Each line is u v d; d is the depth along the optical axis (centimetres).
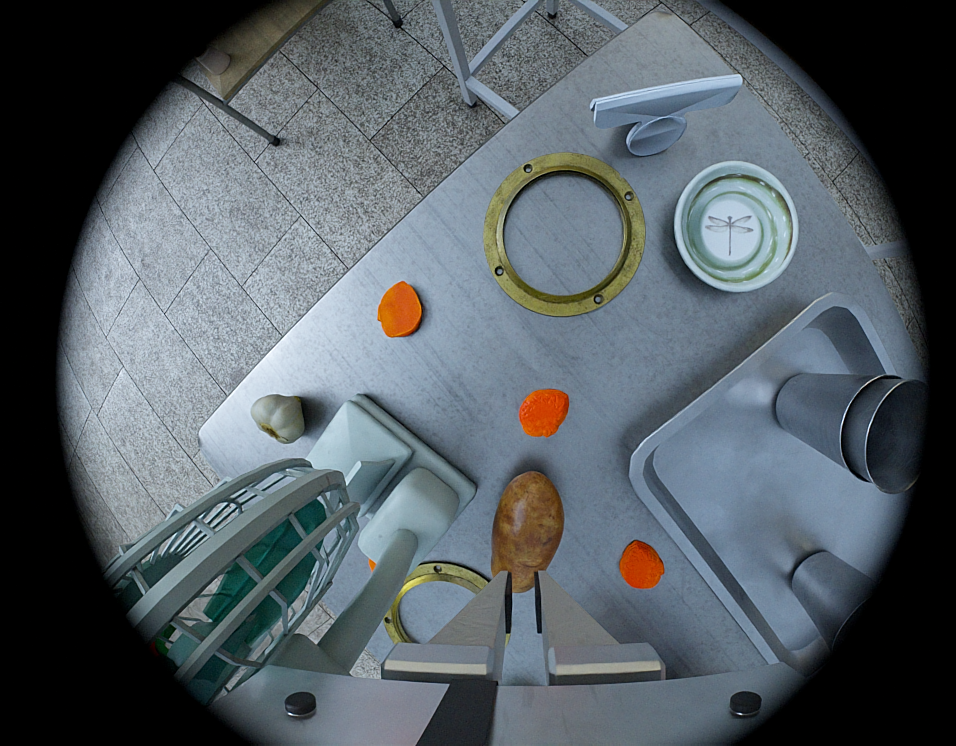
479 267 30.6
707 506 30.8
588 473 31.7
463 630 11.0
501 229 29.3
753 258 27.3
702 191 26.8
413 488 27.1
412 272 31.2
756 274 26.9
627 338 30.0
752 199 26.7
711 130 27.3
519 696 6.9
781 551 30.5
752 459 29.9
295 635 14.0
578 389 30.9
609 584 32.7
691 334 29.4
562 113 28.4
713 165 25.6
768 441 29.6
